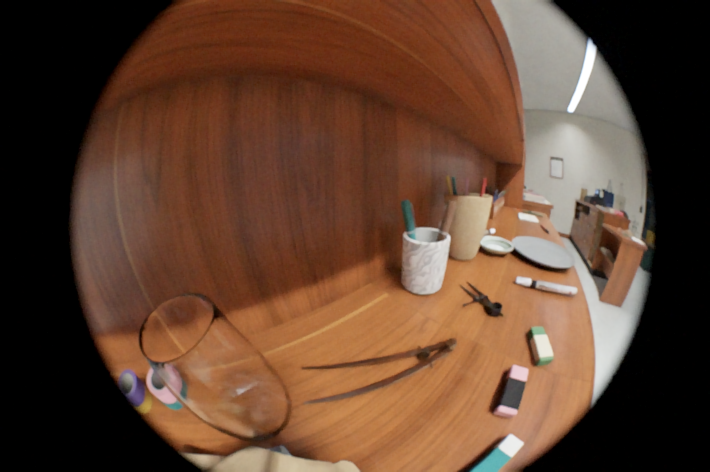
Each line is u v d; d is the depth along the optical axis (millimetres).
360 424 77
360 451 51
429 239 279
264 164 149
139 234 70
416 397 98
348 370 133
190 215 110
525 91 1578
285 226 177
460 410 74
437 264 224
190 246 113
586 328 66
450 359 131
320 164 188
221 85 96
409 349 154
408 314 208
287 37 72
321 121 175
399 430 69
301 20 57
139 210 69
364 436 66
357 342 169
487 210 283
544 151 2186
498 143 405
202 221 119
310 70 128
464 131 351
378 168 245
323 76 144
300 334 177
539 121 2039
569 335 81
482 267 295
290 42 79
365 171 231
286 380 115
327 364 139
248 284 158
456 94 173
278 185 163
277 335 171
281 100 141
